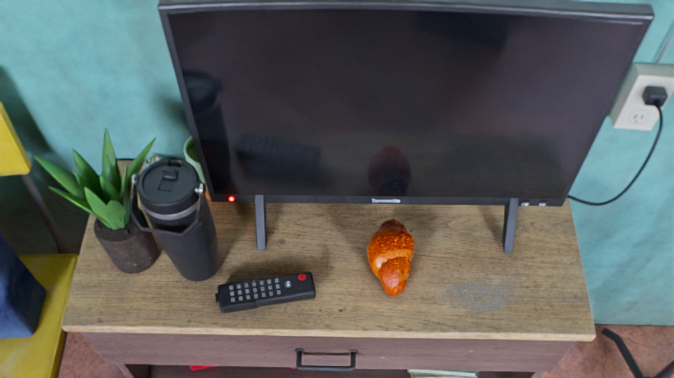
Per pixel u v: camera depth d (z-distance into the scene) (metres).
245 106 0.815
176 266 0.954
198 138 0.871
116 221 0.900
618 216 1.229
